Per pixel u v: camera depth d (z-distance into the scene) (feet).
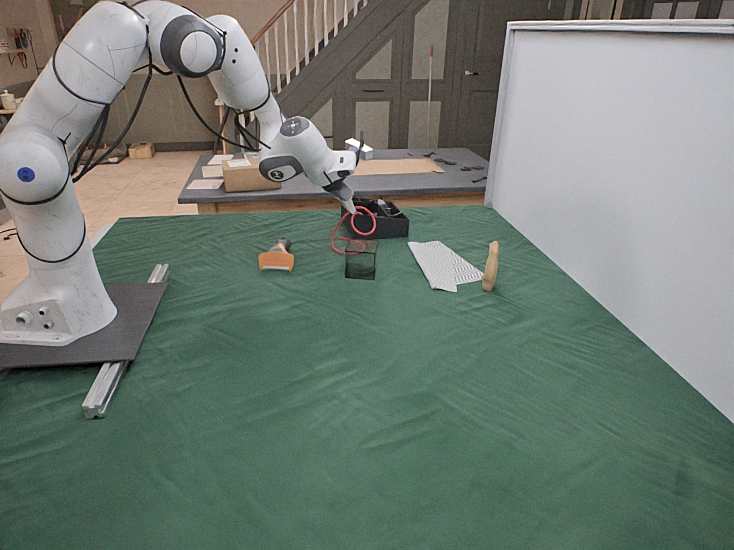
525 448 2.375
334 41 16.473
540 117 4.402
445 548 1.905
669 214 2.919
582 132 3.770
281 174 3.825
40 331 2.936
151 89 19.394
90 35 2.431
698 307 2.733
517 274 4.082
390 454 2.335
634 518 2.023
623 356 3.061
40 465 2.227
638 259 3.217
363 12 16.202
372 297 3.701
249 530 1.963
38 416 2.512
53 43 18.043
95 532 1.934
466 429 2.488
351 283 3.899
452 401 2.676
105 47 2.463
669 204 2.914
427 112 18.158
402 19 16.504
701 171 2.660
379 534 1.957
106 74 2.521
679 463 2.288
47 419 2.494
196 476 2.199
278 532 1.958
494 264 3.699
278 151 3.715
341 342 3.167
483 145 19.123
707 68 2.571
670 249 2.926
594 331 3.316
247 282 3.890
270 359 2.994
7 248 11.477
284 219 5.172
